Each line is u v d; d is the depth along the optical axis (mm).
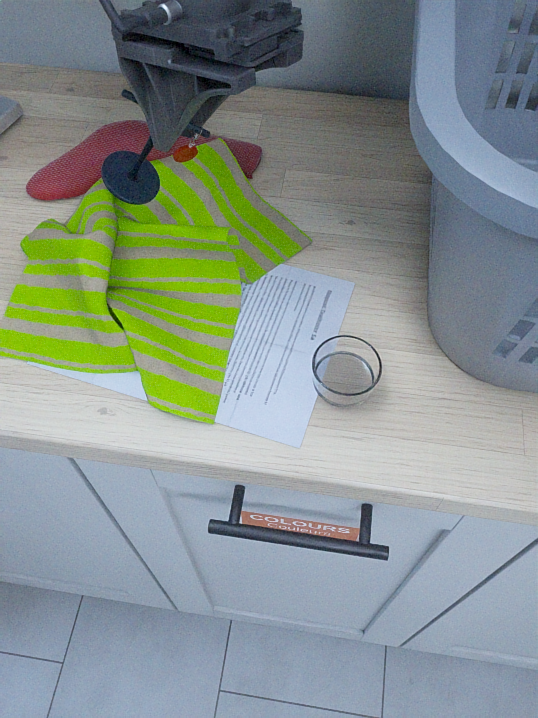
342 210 624
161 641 1254
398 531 623
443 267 442
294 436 500
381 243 602
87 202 572
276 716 1187
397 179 646
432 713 1189
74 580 1144
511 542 574
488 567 651
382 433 502
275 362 535
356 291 573
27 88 722
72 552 942
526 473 484
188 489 588
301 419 508
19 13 712
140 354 509
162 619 1275
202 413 506
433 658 1236
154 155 657
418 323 555
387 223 615
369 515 540
